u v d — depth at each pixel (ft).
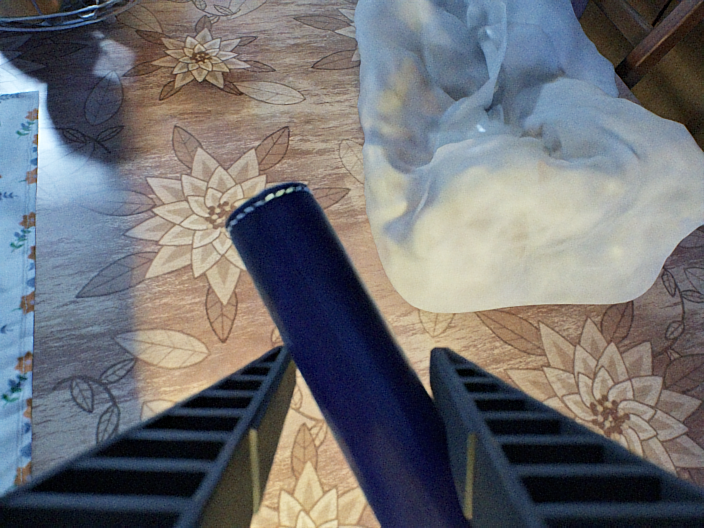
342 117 1.597
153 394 1.065
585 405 1.180
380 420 0.321
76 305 1.148
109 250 1.235
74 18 1.693
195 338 1.144
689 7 1.914
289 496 0.995
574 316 1.310
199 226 1.307
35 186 1.304
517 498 0.193
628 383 1.225
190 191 1.364
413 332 1.224
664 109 4.410
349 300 0.347
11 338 1.085
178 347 1.128
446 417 0.334
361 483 0.327
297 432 1.063
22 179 1.311
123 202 1.316
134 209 1.309
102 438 1.006
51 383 1.049
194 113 1.523
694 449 1.155
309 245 0.355
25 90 1.486
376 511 0.322
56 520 0.188
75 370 1.070
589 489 0.213
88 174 1.350
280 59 1.712
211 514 0.195
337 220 1.376
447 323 1.250
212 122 1.512
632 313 1.339
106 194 1.323
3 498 0.190
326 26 1.848
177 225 1.300
